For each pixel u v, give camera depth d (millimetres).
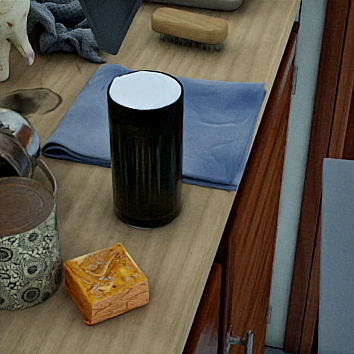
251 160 968
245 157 836
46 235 646
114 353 636
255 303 1314
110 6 536
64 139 835
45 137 867
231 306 969
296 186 1535
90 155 829
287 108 1304
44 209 653
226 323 949
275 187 1310
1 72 947
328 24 1315
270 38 1047
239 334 1131
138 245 734
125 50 1019
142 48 1023
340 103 1395
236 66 990
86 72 975
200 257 723
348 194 733
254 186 1021
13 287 654
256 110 899
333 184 744
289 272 1668
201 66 989
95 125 870
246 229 998
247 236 1025
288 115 1323
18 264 642
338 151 1453
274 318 1758
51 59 999
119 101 682
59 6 1021
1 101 923
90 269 667
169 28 1012
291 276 1673
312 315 1709
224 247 874
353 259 666
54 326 657
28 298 666
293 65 1266
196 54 1013
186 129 872
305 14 1327
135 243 736
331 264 661
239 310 1094
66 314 667
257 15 1099
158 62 996
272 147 1173
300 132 1462
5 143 734
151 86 682
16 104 917
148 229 752
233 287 985
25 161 746
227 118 887
